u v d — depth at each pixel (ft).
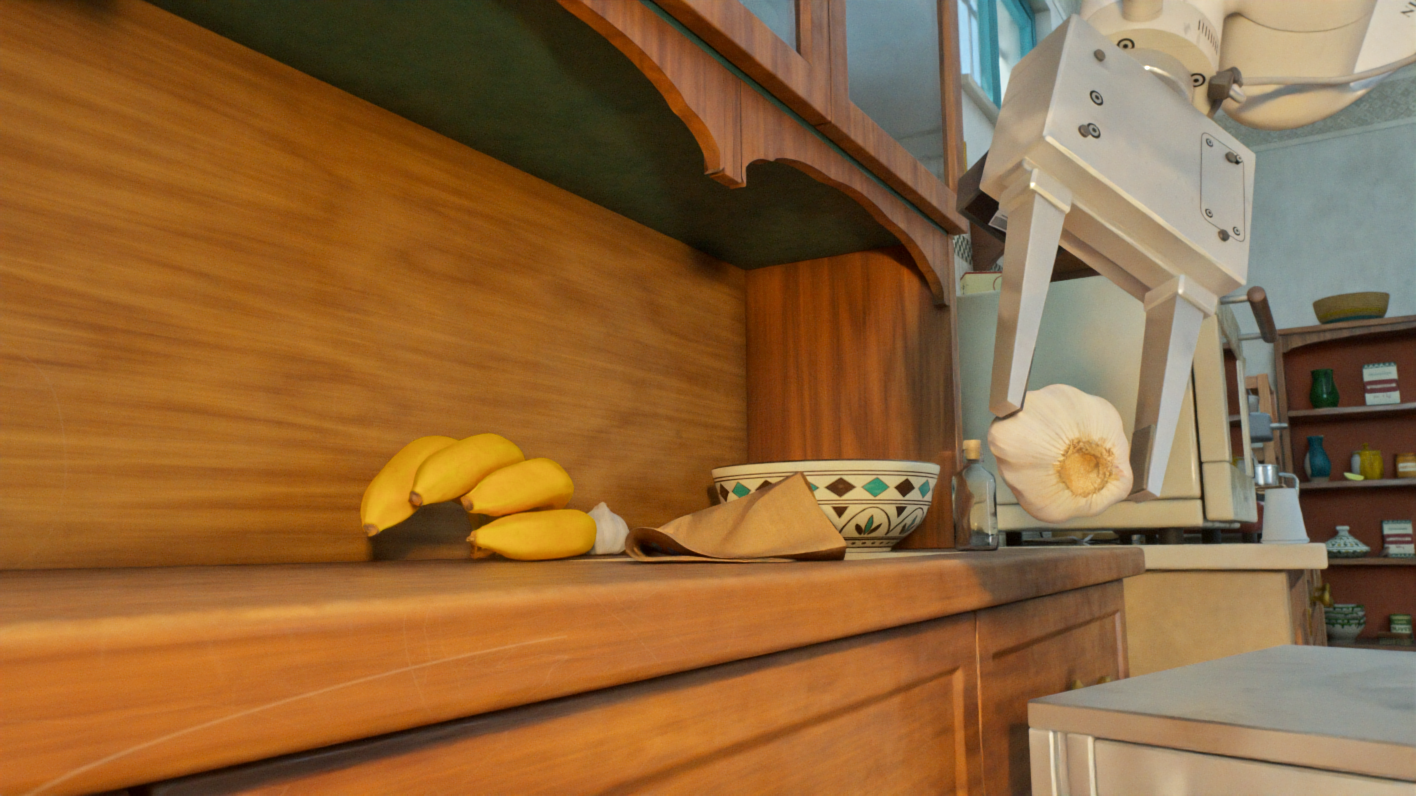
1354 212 14.637
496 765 0.898
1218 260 1.522
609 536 3.074
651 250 3.785
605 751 1.030
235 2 2.194
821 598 1.326
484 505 2.141
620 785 1.051
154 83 2.188
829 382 4.121
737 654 1.137
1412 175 14.331
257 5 2.207
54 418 1.956
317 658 0.670
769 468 3.136
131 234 2.116
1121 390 4.459
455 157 2.948
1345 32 1.756
